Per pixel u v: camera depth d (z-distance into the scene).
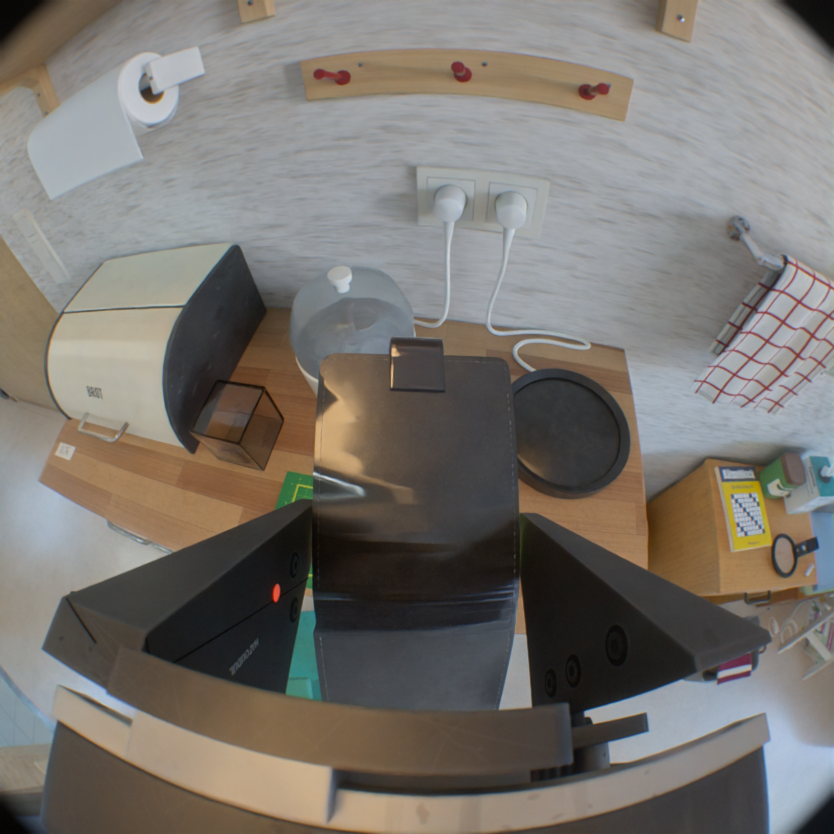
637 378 0.583
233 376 0.528
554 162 0.320
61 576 1.117
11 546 1.160
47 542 1.195
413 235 0.445
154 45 0.204
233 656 0.058
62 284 0.598
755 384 0.411
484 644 0.118
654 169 0.287
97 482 0.441
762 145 0.200
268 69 0.259
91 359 0.410
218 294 0.455
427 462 0.127
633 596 0.056
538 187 0.345
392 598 0.115
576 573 0.078
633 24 0.159
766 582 0.545
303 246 0.485
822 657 0.733
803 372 0.357
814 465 0.550
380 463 0.126
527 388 0.476
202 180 0.391
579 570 0.076
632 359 0.548
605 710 0.881
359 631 0.113
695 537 0.715
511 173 0.341
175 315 0.401
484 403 0.136
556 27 0.189
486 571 0.119
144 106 0.220
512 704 0.932
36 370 1.104
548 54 0.217
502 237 0.422
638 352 0.531
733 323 0.374
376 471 0.125
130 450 0.468
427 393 0.135
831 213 0.205
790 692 0.716
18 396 1.584
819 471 0.539
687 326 0.456
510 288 0.490
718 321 0.427
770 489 0.626
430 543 0.120
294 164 0.370
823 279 0.238
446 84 0.258
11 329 0.826
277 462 0.452
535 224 0.387
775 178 0.221
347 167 0.370
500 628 0.117
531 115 0.280
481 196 0.371
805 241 0.259
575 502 0.411
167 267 0.459
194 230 0.470
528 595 0.109
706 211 0.301
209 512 0.419
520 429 0.446
